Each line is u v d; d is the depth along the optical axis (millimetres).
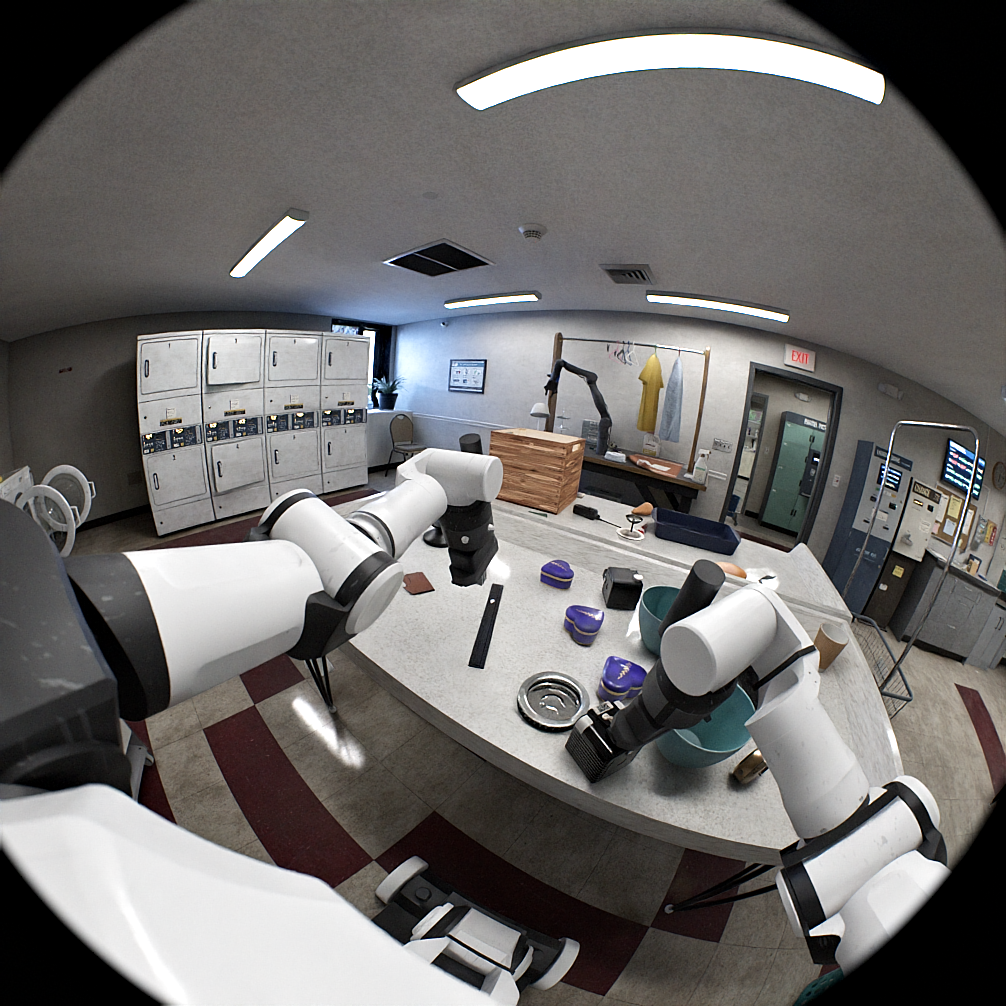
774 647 215
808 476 3602
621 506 1736
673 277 1862
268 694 1261
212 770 792
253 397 2856
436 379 4916
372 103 520
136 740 631
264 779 855
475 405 4586
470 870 687
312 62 252
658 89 346
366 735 1188
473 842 795
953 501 1025
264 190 922
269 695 1258
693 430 2964
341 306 3676
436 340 4738
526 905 559
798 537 2567
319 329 4143
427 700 546
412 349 5086
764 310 1716
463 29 221
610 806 359
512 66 357
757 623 209
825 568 2158
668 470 2538
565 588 931
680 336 2781
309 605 216
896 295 583
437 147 835
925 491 1190
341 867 618
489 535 550
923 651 1113
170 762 722
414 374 5181
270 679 1350
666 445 3182
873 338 1156
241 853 528
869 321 1007
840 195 348
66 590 54
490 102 522
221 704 1113
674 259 1575
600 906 525
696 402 2873
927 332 575
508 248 1936
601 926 448
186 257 1326
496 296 3143
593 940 400
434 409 5080
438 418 5061
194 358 2207
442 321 4486
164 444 2214
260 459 3115
